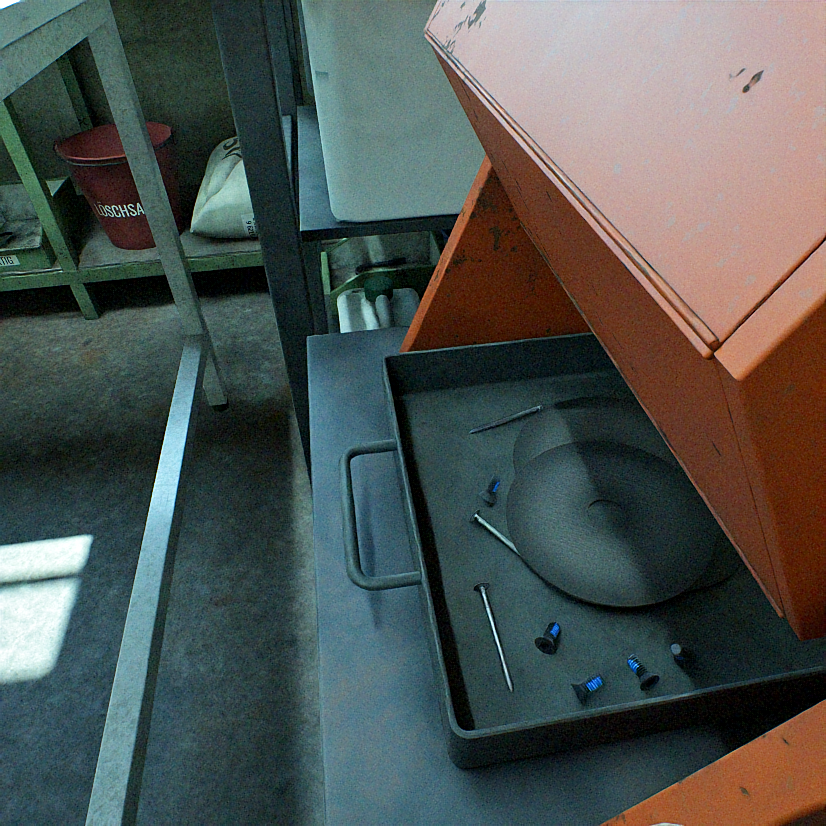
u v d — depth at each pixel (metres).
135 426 1.324
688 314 0.104
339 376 0.492
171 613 0.982
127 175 1.455
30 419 1.349
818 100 0.094
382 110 0.486
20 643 0.946
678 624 0.321
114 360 1.510
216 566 1.048
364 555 0.362
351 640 0.321
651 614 0.325
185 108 1.844
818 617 0.166
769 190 0.098
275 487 1.182
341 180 0.525
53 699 0.879
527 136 0.177
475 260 0.444
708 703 0.261
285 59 0.813
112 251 1.610
